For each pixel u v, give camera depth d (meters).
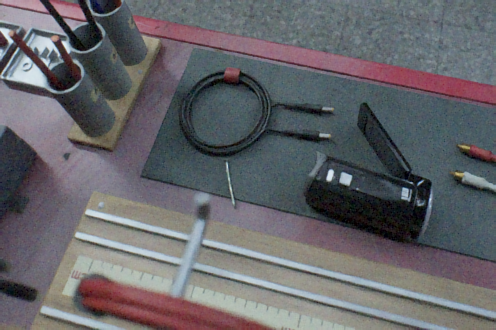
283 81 0.631
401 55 1.645
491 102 0.617
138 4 1.758
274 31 1.697
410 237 0.498
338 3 1.756
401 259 0.524
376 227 0.529
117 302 0.209
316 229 0.540
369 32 1.693
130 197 0.559
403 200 0.496
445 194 0.556
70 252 0.514
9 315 0.499
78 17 0.687
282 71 0.638
